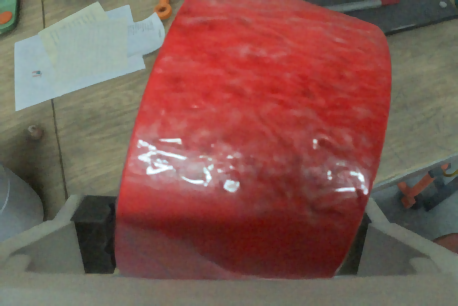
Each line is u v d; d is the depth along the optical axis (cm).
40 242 8.8
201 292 6.2
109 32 58.8
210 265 9.2
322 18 9.6
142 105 8.1
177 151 8.2
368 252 9.9
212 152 8.1
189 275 9.6
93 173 49.4
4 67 57.9
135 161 8.3
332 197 8.2
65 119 53.0
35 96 54.9
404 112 50.9
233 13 8.9
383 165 47.9
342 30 9.4
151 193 8.4
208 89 8.2
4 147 51.7
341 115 8.2
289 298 6.0
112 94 54.2
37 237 8.8
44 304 5.7
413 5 57.5
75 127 52.3
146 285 6.3
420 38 56.1
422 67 53.8
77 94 54.6
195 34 8.5
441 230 132.7
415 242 8.8
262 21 8.9
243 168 8.2
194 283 6.5
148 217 8.7
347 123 8.2
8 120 53.6
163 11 60.4
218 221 8.5
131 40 58.0
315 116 8.2
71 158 50.4
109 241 10.5
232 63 8.3
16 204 39.3
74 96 54.5
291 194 8.2
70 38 58.9
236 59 8.3
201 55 8.3
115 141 51.1
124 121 52.3
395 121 50.4
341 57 8.7
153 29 58.7
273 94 8.2
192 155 8.2
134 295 6.0
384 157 48.4
